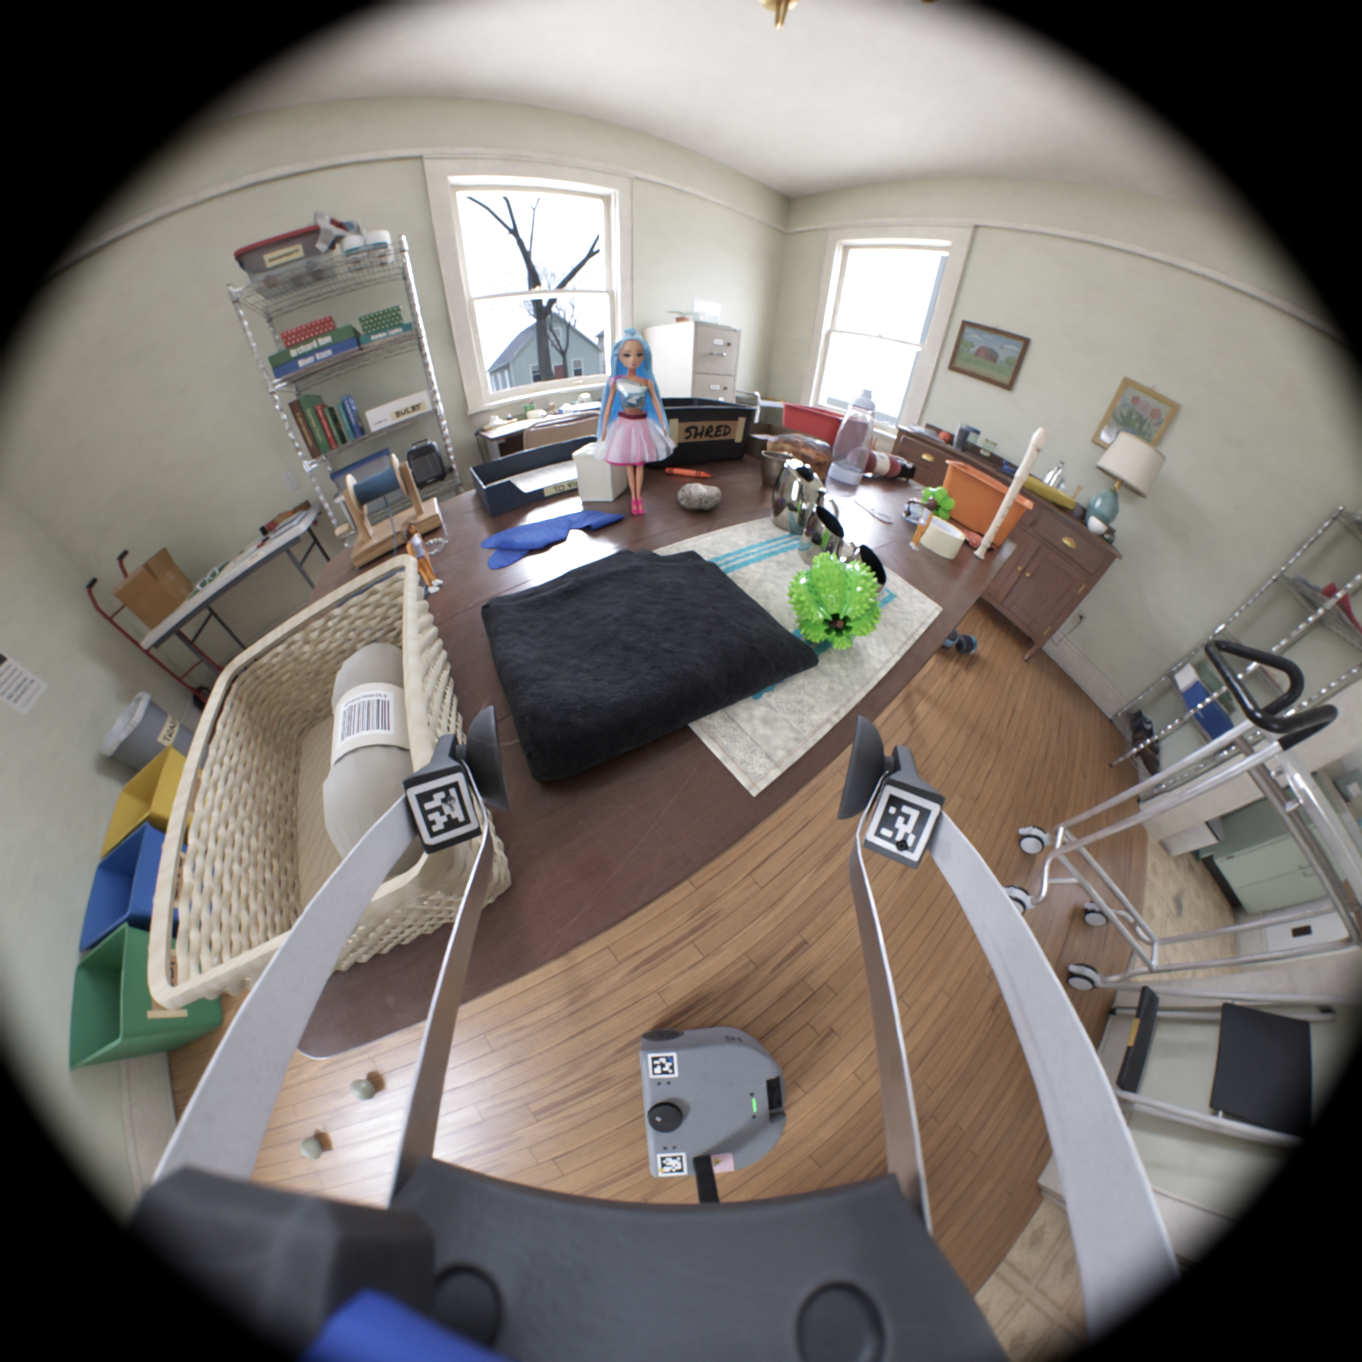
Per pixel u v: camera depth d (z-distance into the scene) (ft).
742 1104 1.349
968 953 2.201
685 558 1.309
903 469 2.727
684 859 0.705
